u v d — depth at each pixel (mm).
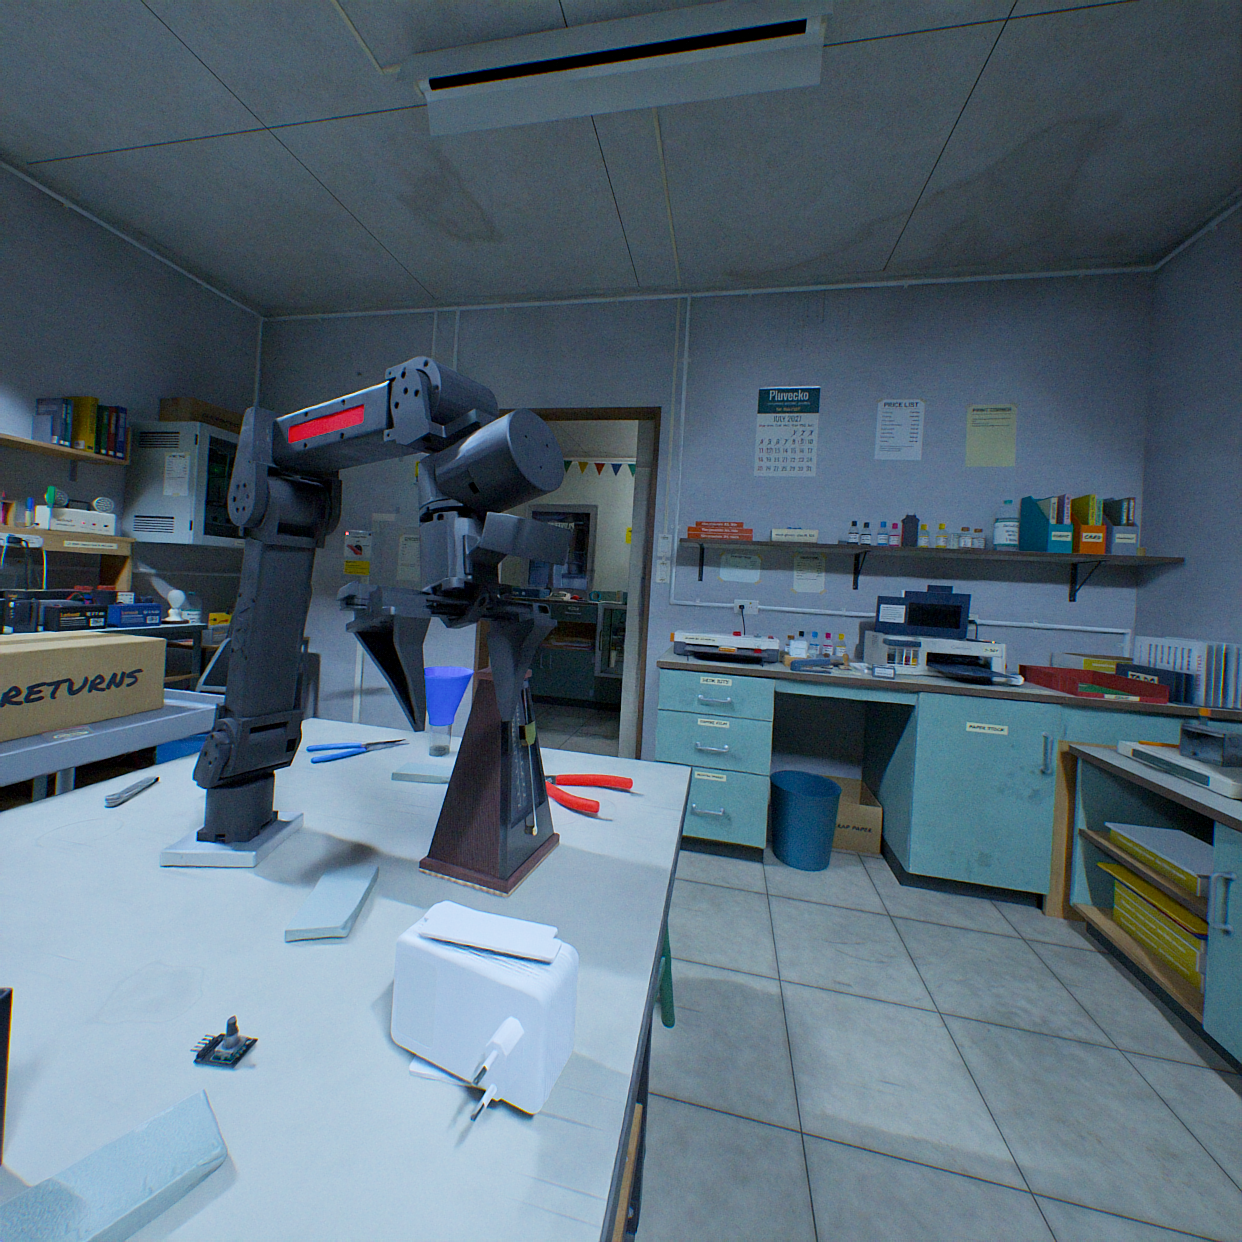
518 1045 283
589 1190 260
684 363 2644
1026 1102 1081
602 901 498
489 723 538
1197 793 1289
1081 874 1667
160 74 1680
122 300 2464
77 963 385
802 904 1731
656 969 422
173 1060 314
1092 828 1663
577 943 438
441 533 363
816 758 2504
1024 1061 1179
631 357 2722
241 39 1552
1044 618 2316
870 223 2154
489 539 328
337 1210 246
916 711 1828
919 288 2441
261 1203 246
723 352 2624
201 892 476
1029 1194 910
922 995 1359
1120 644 2254
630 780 756
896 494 2449
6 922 423
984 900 1819
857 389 2491
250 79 1678
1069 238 2172
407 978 321
